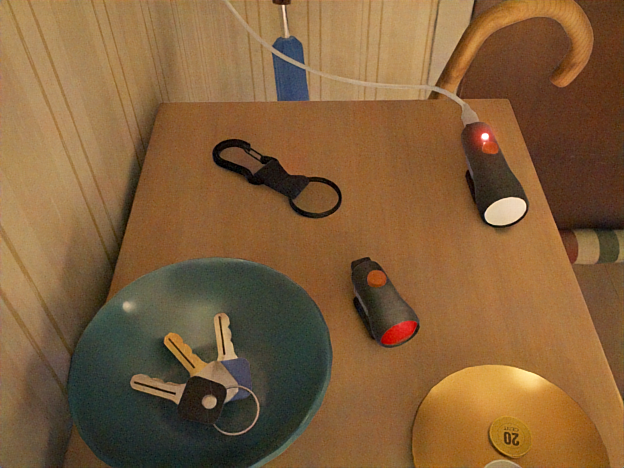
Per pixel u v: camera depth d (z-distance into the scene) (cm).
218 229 42.2
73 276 36.3
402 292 38.6
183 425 32.1
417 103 52.0
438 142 48.5
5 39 28.6
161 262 40.2
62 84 35.1
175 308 34.8
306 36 109.4
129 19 48.1
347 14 106.5
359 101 52.2
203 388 32.2
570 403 31.8
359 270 36.5
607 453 29.9
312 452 31.6
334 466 31.1
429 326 36.8
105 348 32.1
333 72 115.0
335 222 42.6
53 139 33.8
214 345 35.3
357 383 34.3
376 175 45.9
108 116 42.9
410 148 48.0
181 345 33.6
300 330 33.1
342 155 47.5
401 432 32.3
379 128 49.7
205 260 34.8
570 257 142.3
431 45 111.2
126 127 46.9
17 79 29.8
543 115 123.2
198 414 31.6
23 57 30.4
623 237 142.8
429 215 43.1
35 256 31.4
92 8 40.0
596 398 33.7
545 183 136.9
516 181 40.6
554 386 32.4
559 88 118.5
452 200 44.1
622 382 125.4
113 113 43.9
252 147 48.1
